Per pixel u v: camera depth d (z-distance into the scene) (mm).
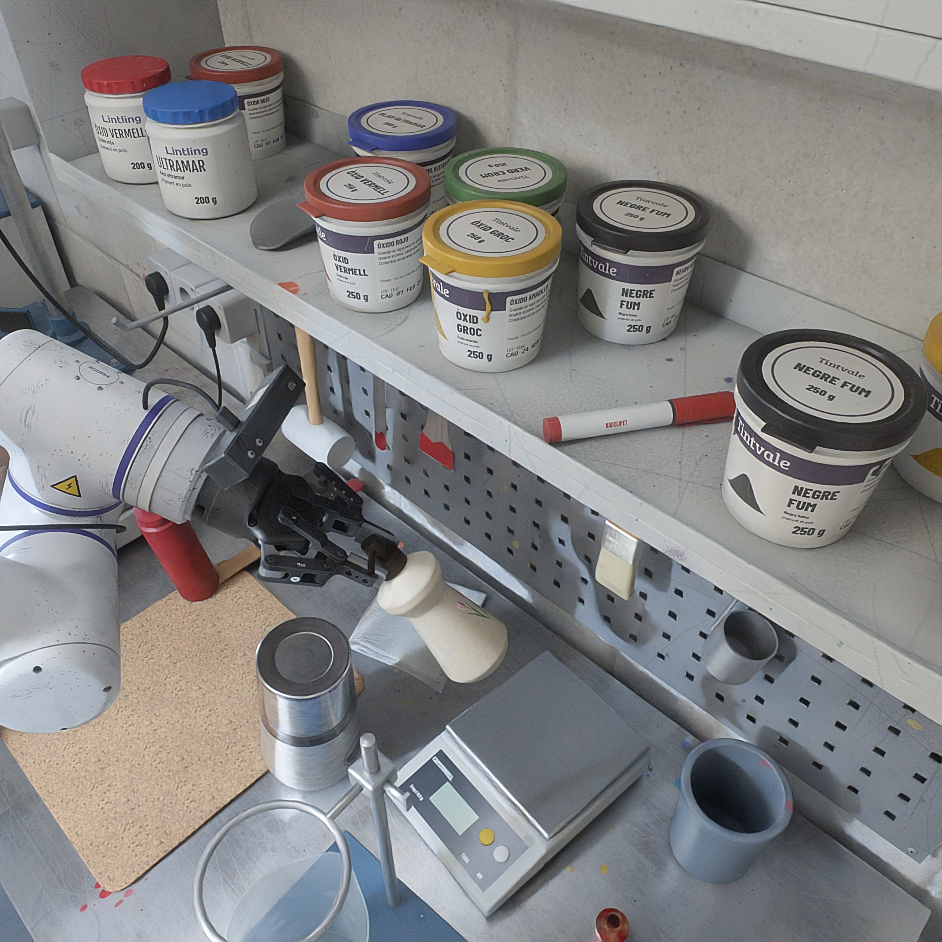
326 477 750
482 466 981
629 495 486
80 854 840
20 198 1346
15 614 587
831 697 759
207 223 780
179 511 673
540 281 559
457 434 985
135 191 834
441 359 613
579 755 861
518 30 667
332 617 1072
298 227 768
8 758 923
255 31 909
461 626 744
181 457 661
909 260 538
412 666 1011
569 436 535
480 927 795
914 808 754
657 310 606
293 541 695
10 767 915
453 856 815
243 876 830
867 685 721
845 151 533
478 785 857
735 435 466
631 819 875
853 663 427
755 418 437
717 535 481
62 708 621
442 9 708
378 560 729
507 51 684
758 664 732
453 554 1191
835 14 283
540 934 790
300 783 862
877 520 490
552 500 915
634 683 1024
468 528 1078
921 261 533
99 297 1670
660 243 560
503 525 1014
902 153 509
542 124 695
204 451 668
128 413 656
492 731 881
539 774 845
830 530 462
